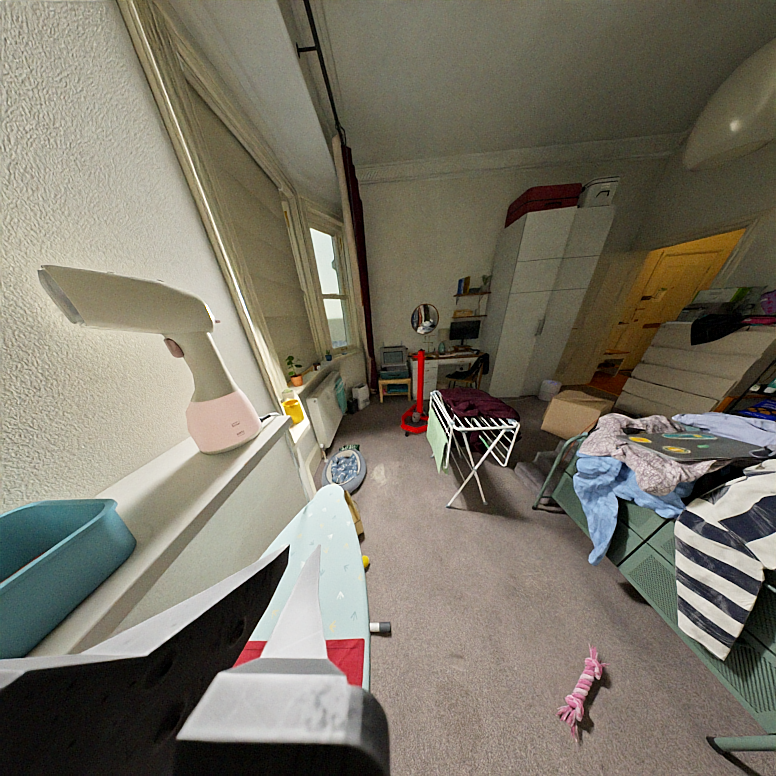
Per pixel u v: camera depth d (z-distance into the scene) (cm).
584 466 90.0
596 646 79.0
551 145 202.5
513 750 61.5
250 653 32.7
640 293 311.2
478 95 149.9
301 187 176.1
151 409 31.7
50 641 13.3
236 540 47.0
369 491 155.8
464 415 112.8
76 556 14.5
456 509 137.0
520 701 69.1
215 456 31.1
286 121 123.5
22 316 20.9
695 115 179.8
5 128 20.5
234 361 49.3
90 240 26.1
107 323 19.5
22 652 12.5
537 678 73.1
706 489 64.5
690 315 189.9
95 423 25.6
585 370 313.0
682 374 190.4
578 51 127.7
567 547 111.4
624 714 65.7
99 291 18.4
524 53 126.8
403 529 126.7
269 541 59.0
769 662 53.9
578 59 131.9
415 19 108.7
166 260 35.1
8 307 20.2
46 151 23.0
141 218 31.7
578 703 66.0
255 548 53.1
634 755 59.7
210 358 29.0
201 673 5.3
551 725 64.8
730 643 56.7
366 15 106.0
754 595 52.4
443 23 111.0
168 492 24.9
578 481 93.8
